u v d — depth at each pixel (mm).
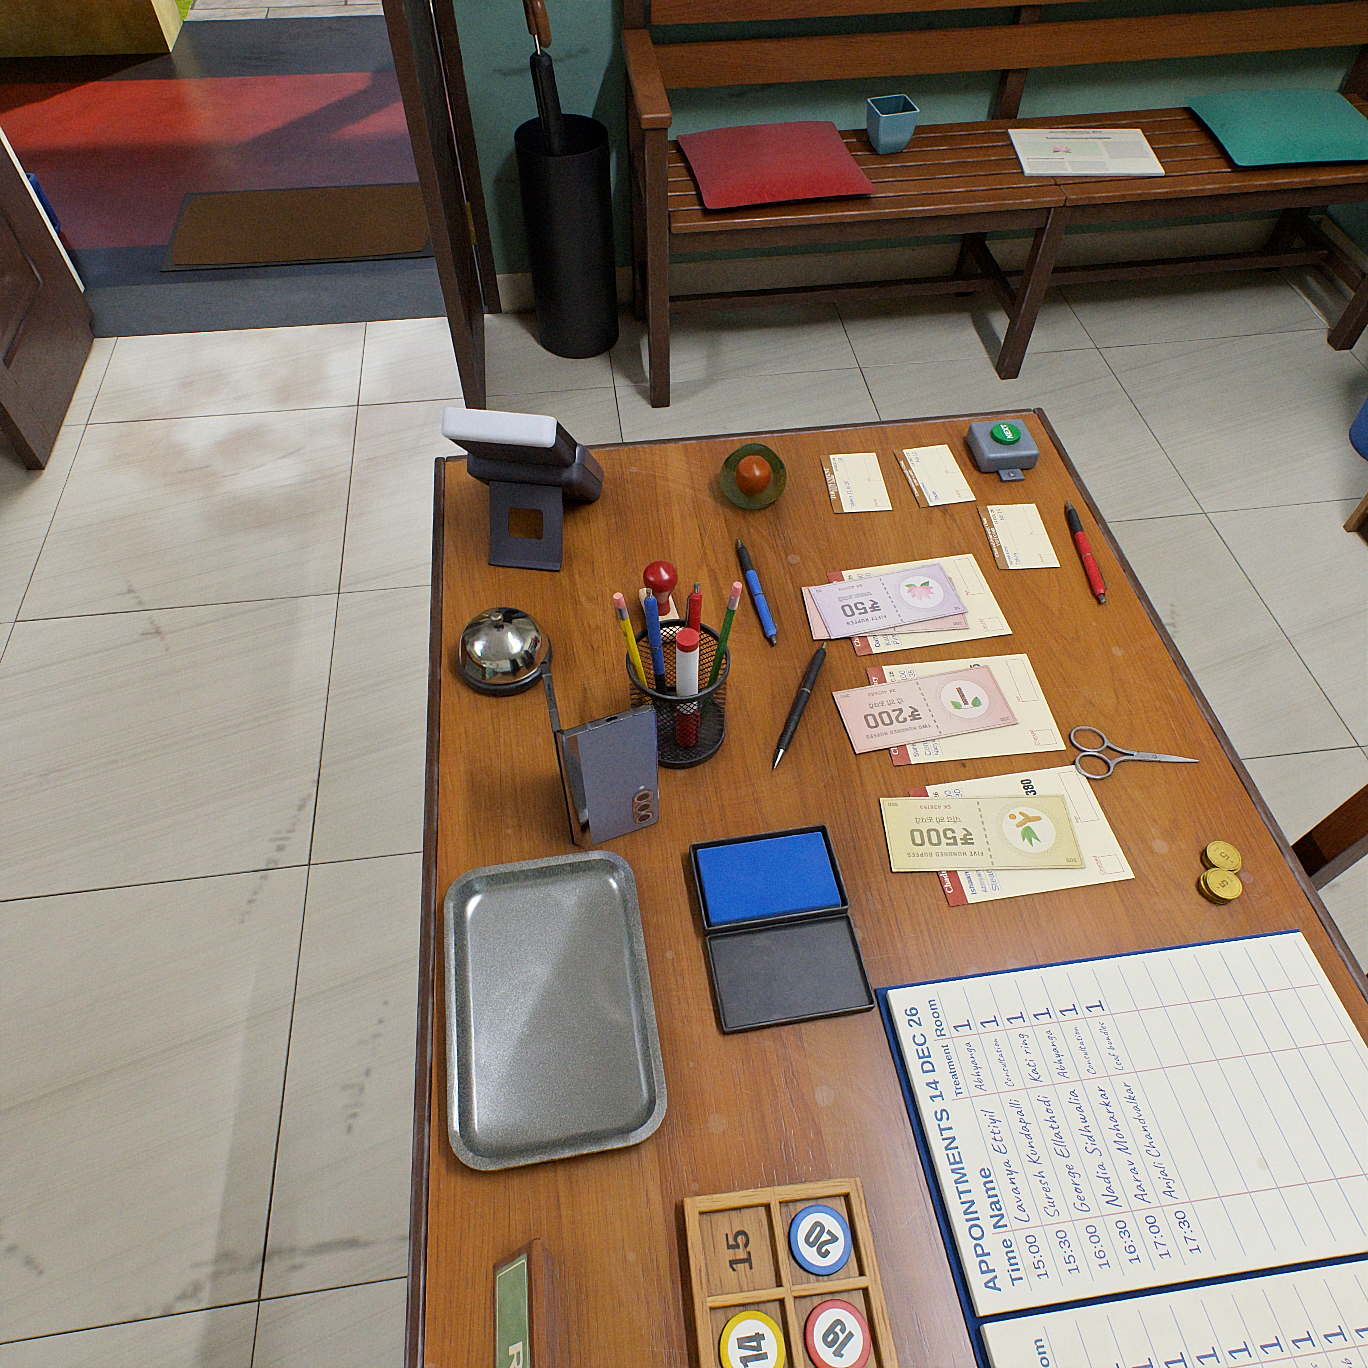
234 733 1778
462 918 747
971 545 997
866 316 2584
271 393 2375
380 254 2745
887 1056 691
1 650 1892
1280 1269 614
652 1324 597
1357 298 2407
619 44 2142
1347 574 2027
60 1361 1221
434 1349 589
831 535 1005
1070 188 2091
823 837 790
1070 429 2307
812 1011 707
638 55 1985
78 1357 1223
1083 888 770
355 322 2556
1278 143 2116
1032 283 2221
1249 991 709
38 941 1543
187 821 1670
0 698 1824
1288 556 2058
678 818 805
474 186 2329
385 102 3322
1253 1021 696
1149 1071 675
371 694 1833
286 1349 1227
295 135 3174
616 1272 613
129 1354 1224
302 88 3379
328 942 1541
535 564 973
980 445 1058
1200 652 1902
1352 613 1963
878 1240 624
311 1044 1447
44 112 3246
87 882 1602
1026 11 2146
